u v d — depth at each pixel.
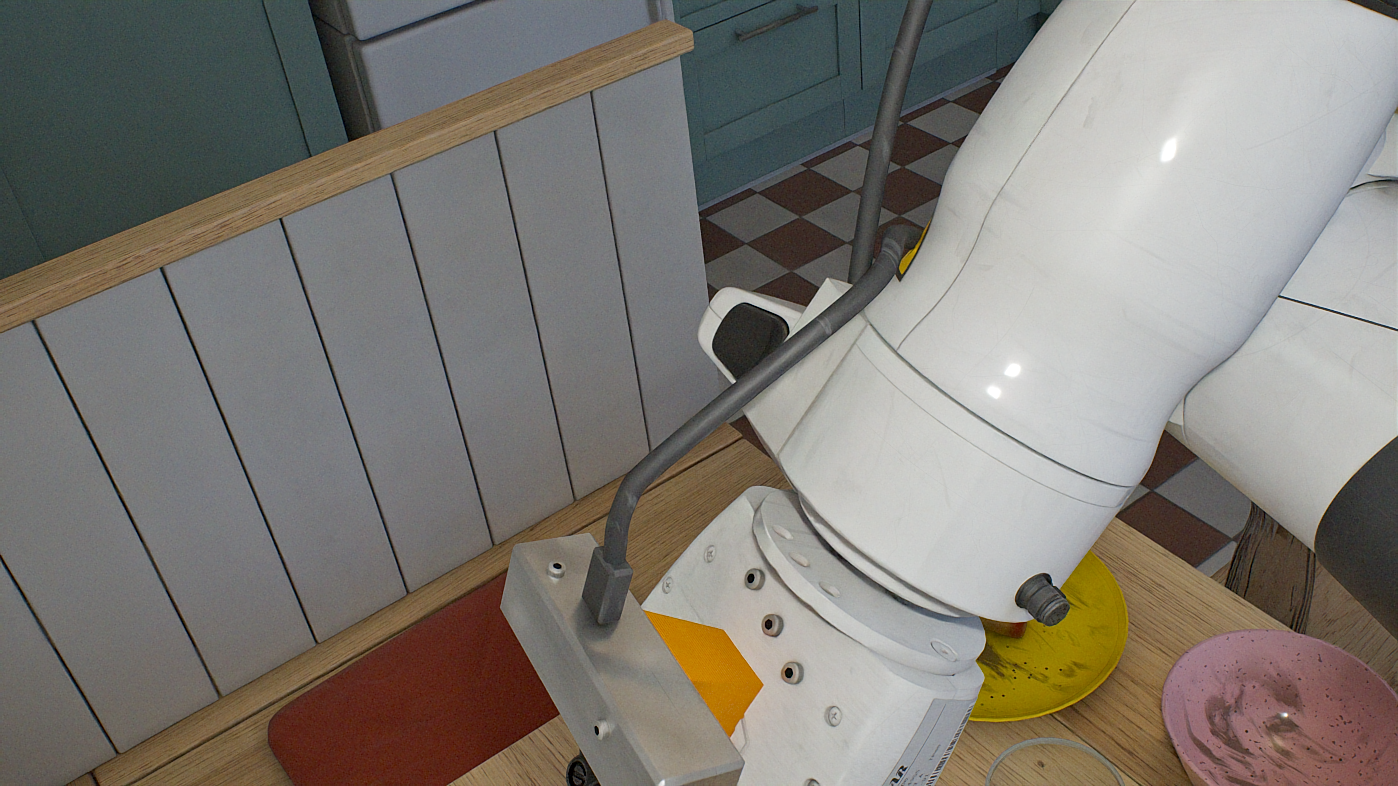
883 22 2.945
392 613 1.458
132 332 1.147
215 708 1.377
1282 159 0.299
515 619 0.373
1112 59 0.305
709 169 2.924
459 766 1.242
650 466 0.330
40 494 1.163
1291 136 0.297
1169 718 0.814
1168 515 2.081
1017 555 0.335
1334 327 0.338
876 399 0.337
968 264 0.328
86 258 1.090
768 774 0.363
